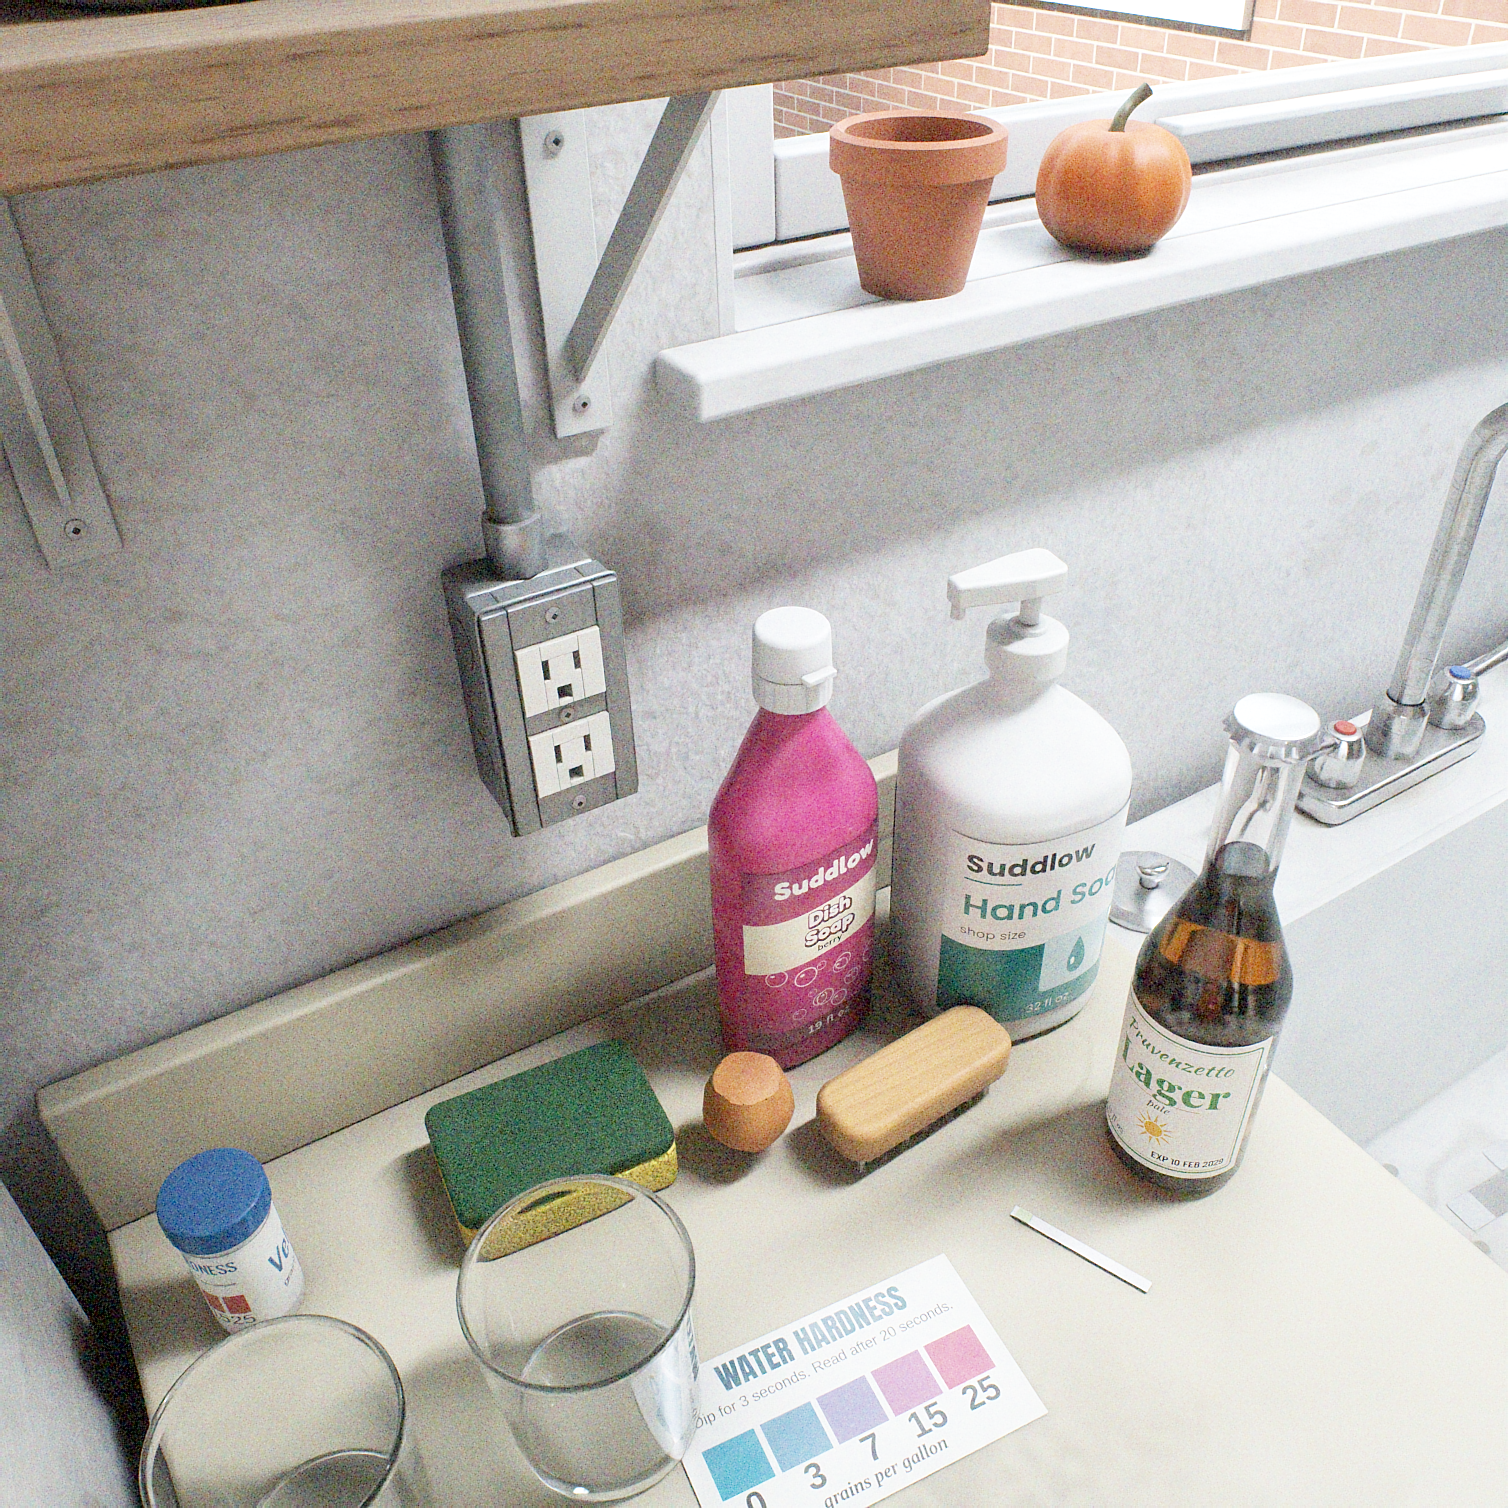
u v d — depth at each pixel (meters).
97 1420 0.488
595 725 0.513
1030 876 0.554
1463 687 0.839
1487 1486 0.450
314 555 0.467
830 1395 0.486
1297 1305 0.510
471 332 0.434
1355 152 0.733
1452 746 0.841
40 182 0.201
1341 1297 0.512
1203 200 0.662
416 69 0.221
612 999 0.642
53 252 0.376
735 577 0.575
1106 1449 0.467
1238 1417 0.475
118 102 0.201
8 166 0.197
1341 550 0.822
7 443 0.392
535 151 0.432
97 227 0.379
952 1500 0.455
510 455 0.461
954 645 0.673
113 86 0.199
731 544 0.564
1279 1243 0.532
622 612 0.552
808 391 0.502
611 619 0.494
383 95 0.221
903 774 0.580
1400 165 0.722
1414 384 0.773
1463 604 0.946
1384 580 0.869
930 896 0.587
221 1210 0.472
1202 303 0.642
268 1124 0.565
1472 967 0.926
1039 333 0.549
